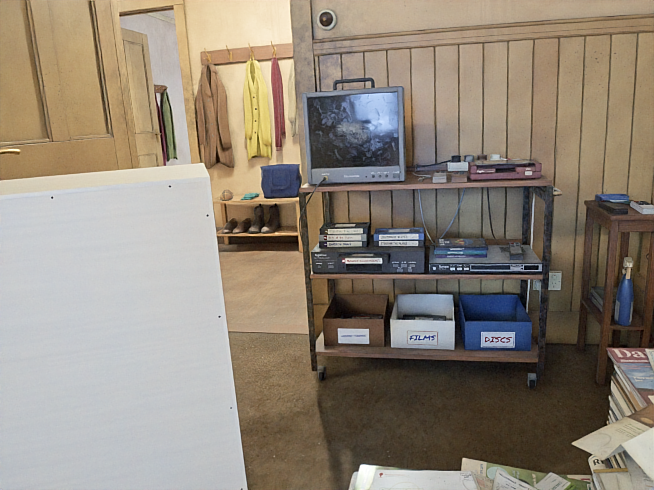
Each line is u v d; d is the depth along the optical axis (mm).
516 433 1632
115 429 1051
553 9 1936
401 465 1518
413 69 2083
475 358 1859
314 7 2108
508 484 926
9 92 1755
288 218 4376
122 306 1000
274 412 1842
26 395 985
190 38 4146
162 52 5843
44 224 927
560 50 1958
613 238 1747
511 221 2161
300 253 4046
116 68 2320
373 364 2160
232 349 2384
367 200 2260
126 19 5136
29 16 1825
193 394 1082
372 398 1897
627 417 760
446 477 1027
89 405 1025
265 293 3145
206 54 4133
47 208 923
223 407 1108
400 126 1750
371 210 2268
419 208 2224
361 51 2101
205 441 1114
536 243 2163
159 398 1063
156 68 5717
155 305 1018
